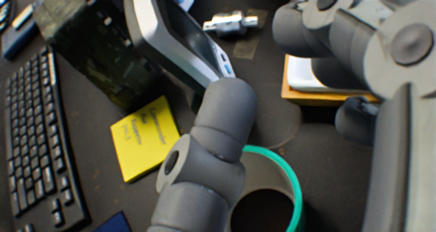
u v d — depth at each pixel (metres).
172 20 0.248
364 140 0.093
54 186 0.355
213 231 0.074
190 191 0.077
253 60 0.360
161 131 0.348
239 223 0.278
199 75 0.265
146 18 0.216
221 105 0.089
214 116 0.088
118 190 0.342
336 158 0.282
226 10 0.411
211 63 0.291
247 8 0.401
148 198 0.326
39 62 0.494
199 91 0.284
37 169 0.375
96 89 0.426
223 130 0.087
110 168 0.359
